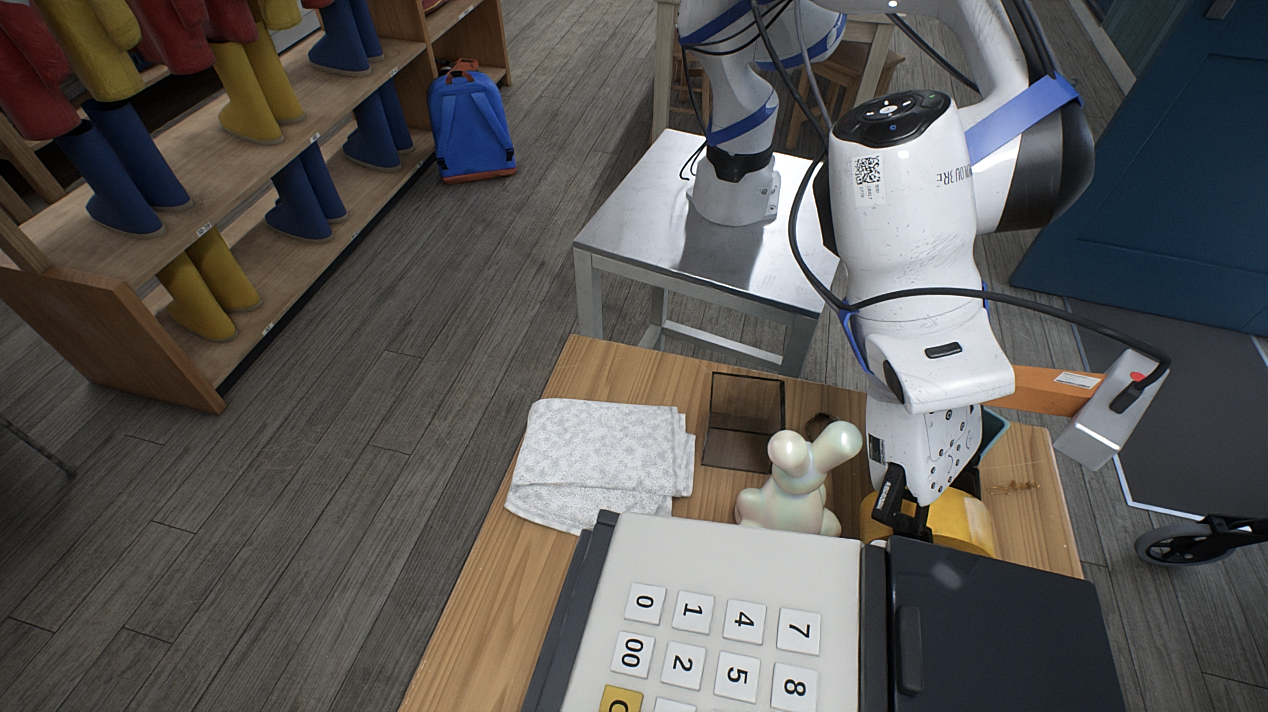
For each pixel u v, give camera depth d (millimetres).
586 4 4191
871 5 506
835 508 638
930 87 3332
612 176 2743
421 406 1878
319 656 1399
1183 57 1598
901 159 354
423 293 2224
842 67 2437
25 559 1554
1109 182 1874
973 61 462
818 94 448
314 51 2291
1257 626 1438
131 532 1603
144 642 1419
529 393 1912
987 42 436
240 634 1431
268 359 2009
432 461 1746
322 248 2240
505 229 2481
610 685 401
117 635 1430
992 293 325
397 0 2408
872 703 350
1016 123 405
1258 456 1747
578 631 461
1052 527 623
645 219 1154
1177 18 1568
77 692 1350
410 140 2668
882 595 391
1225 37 1542
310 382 1943
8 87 1228
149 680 1365
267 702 1336
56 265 1557
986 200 423
